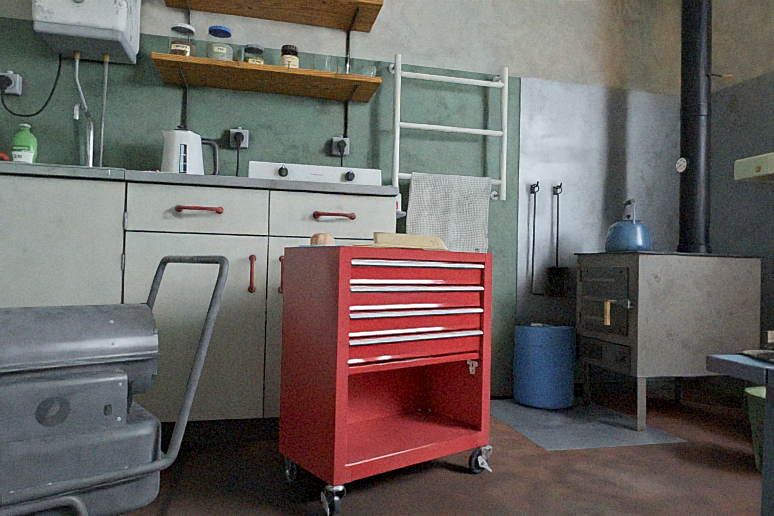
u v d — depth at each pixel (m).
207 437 1.753
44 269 1.588
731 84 2.618
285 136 2.295
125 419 1.060
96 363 1.079
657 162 2.730
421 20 2.448
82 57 2.067
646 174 2.713
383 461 1.329
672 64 2.768
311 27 2.328
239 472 1.516
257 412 1.726
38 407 0.965
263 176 1.829
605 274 2.183
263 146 2.272
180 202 1.681
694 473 1.592
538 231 2.565
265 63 2.280
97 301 1.621
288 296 1.444
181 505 1.302
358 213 1.815
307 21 2.288
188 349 1.680
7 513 0.894
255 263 1.732
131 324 1.143
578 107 2.627
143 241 1.654
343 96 2.300
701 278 2.070
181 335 1.676
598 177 2.647
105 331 1.103
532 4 2.583
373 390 1.657
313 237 1.451
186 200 1.685
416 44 2.441
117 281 1.635
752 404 1.628
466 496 1.392
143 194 1.656
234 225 1.719
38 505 0.922
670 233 2.741
